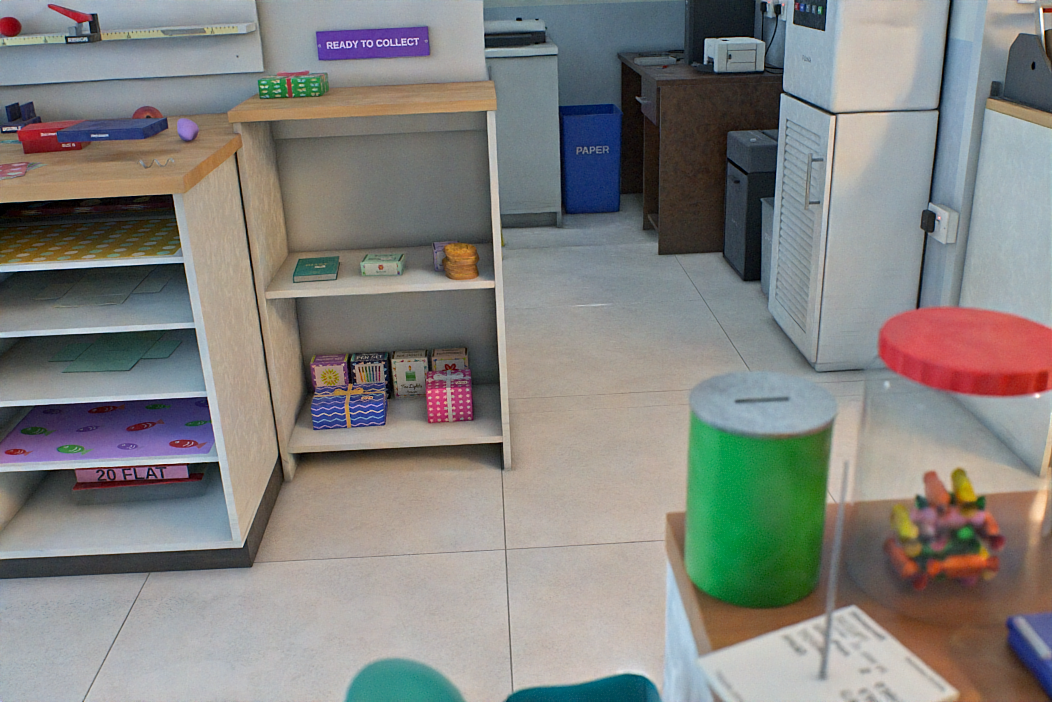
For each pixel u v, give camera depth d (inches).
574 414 111.34
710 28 171.39
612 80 202.09
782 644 19.35
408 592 81.22
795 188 122.01
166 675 72.49
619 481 96.98
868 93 106.93
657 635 74.97
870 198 111.50
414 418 102.90
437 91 91.50
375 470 100.81
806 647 19.24
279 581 83.24
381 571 84.14
